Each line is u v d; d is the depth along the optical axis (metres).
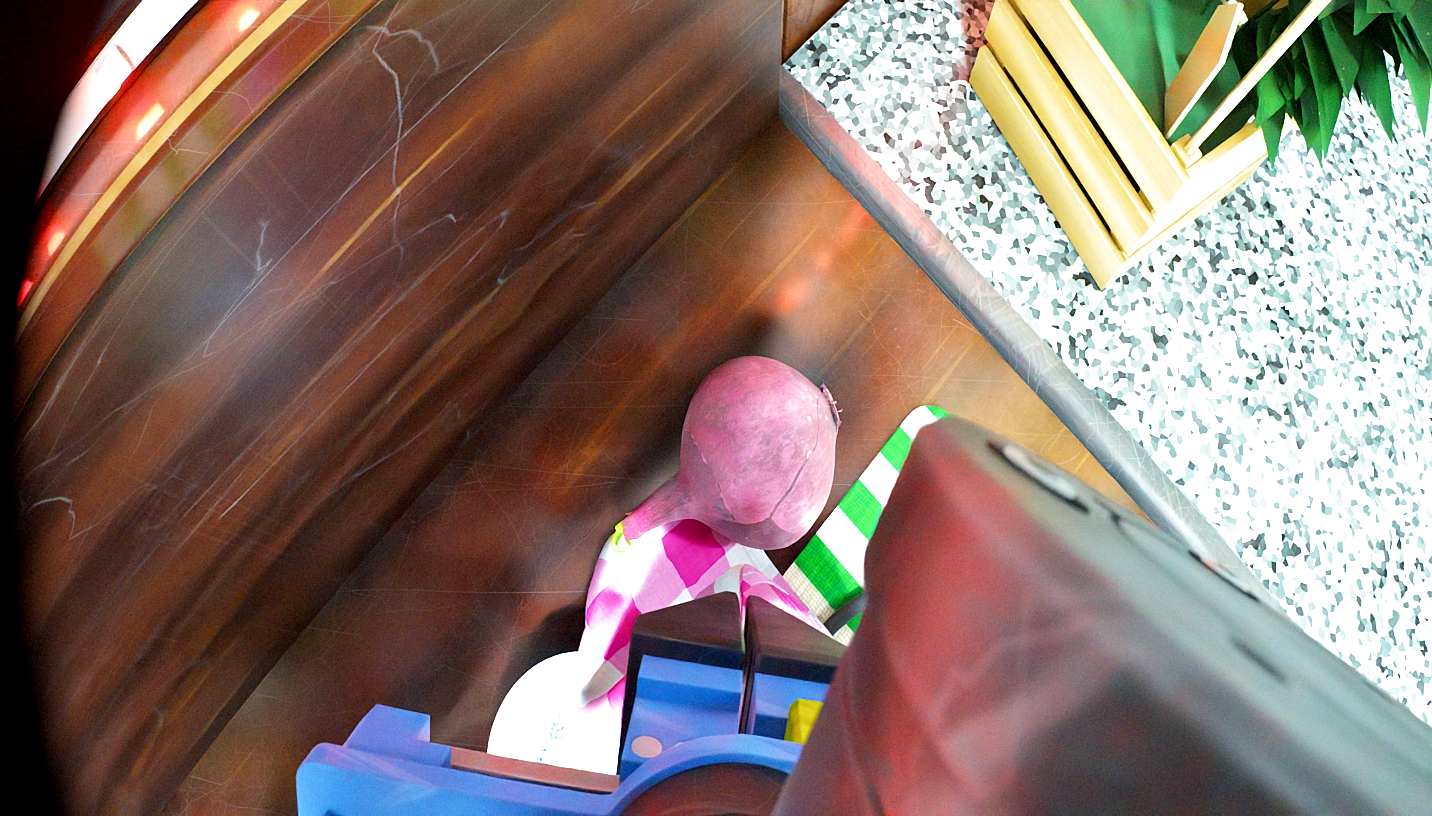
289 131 0.180
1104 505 0.055
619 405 0.365
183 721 0.281
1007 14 0.366
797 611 0.252
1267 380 0.400
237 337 0.204
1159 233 0.383
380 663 0.327
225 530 0.245
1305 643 0.051
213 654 0.276
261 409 0.229
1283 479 0.387
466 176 0.247
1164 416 0.388
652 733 0.144
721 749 0.127
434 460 0.338
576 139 0.284
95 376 0.167
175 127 0.142
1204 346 0.400
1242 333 0.405
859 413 0.377
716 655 0.162
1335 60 0.252
